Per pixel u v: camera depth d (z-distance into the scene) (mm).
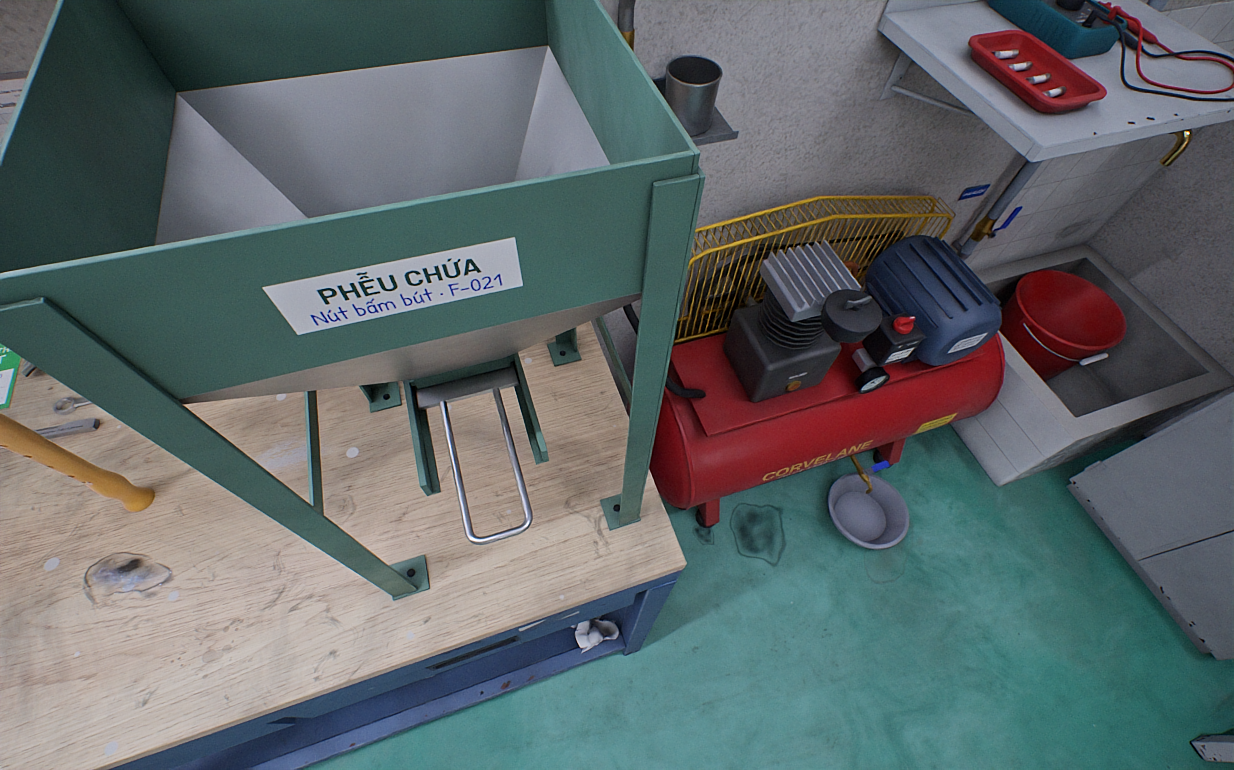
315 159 411
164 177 325
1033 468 1454
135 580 570
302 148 406
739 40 772
